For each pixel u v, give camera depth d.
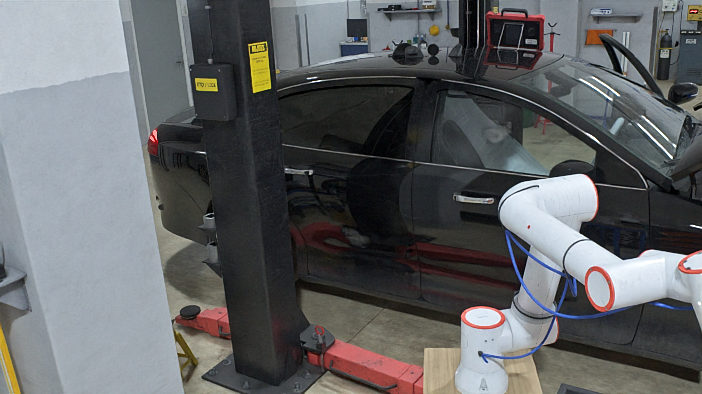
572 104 7.858
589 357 3.104
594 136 2.672
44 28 1.707
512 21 3.768
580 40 7.772
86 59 1.837
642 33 7.370
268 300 2.837
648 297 1.034
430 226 3.071
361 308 3.721
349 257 3.460
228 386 3.009
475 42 5.249
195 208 4.030
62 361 1.893
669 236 2.503
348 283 3.512
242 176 2.671
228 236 2.834
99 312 1.994
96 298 1.978
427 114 3.065
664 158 3.051
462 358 1.663
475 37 5.235
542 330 1.621
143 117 8.117
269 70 2.632
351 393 2.938
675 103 4.104
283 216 2.853
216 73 2.467
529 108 2.820
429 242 3.114
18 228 1.743
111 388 2.072
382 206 3.187
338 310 3.712
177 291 4.057
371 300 3.810
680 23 10.920
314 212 3.442
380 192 3.177
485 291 3.067
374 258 3.368
